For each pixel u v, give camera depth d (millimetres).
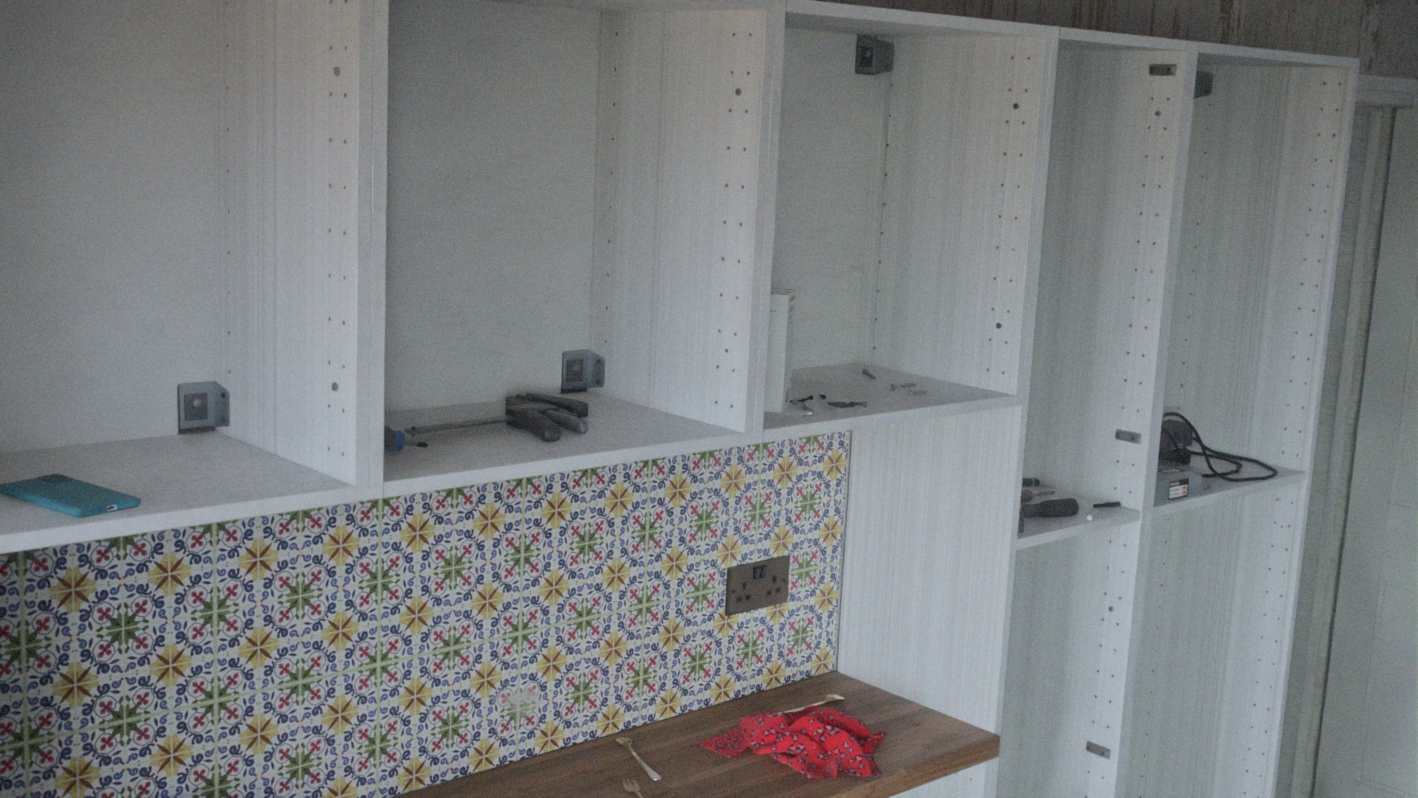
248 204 1970
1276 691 3440
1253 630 3468
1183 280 3520
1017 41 2572
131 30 1935
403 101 2195
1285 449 3377
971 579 2760
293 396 1927
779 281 2728
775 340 2370
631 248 2382
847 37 2740
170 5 1962
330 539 2253
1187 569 3574
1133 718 3712
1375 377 4208
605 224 2422
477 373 2349
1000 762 3239
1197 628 3568
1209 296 3477
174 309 2028
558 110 2368
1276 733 3449
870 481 2913
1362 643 4298
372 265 1806
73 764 2057
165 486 1798
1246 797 3515
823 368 2808
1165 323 2895
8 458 1891
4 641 1973
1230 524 3487
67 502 1674
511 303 2369
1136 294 2915
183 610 2123
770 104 2168
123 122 1947
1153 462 2945
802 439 2855
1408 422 4169
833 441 2910
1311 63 3085
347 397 1833
